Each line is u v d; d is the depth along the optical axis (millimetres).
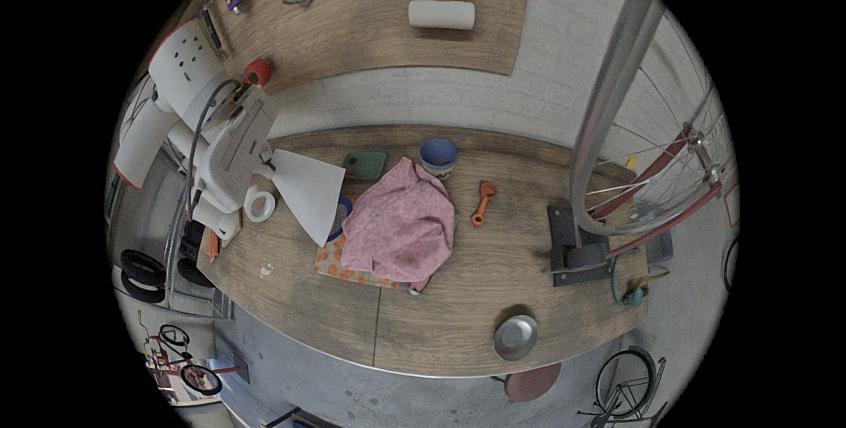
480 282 387
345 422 692
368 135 526
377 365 311
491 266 400
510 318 321
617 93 59
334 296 381
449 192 483
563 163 508
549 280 372
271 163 220
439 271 402
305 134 521
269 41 198
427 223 393
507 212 453
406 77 366
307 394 789
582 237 397
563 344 293
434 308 368
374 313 366
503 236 428
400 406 813
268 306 358
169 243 522
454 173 507
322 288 389
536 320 335
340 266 411
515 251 411
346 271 406
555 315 332
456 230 440
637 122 252
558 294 354
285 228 457
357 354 322
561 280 357
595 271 352
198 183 88
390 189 487
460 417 742
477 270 399
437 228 390
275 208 488
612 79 60
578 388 659
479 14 192
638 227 249
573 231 407
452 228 399
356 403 806
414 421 740
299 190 278
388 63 316
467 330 343
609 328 275
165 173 447
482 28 219
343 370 941
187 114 58
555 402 654
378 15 208
